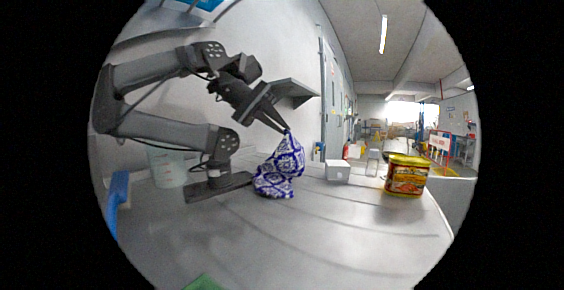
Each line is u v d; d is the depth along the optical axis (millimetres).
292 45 935
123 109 118
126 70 107
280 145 286
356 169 395
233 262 107
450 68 1848
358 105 9107
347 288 70
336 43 2509
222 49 222
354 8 1536
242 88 252
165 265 71
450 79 2228
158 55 147
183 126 207
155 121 168
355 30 2222
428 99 5886
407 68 2823
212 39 418
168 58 162
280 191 269
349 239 138
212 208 206
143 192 199
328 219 183
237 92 249
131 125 134
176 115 364
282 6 764
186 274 73
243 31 537
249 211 209
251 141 680
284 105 910
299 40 1028
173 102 349
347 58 3749
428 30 993
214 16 388
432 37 978
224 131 262
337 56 2523
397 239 113
